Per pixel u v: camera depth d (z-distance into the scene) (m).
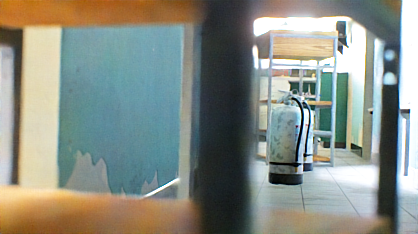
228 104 0.292
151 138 2.235
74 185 1.451
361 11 0.513
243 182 0.289
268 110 5.090
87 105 1.521
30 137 1.343
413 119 3.831
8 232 0.562
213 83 0.294
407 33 4.714
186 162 1.403
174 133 2.677
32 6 0.699
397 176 0.709
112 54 1.719
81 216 0.658
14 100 0.897
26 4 0.687
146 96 2.138
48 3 0.676
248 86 0.290
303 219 0.683
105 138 1.677
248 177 0.293
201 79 0.297
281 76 10.484
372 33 0.641
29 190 0.854
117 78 1.775
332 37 5.140
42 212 0.676
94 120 1.579
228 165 0.291
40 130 1.340
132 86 1.946
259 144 0.305
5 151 0.896
